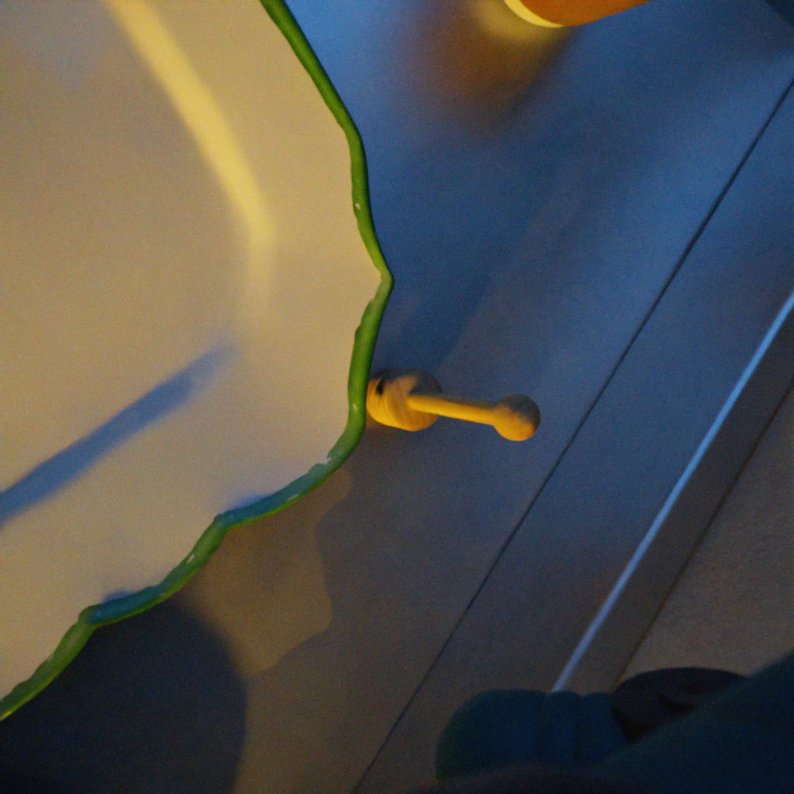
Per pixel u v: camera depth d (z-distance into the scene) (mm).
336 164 353
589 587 333
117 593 336
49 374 342
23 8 335
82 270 344
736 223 395
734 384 333
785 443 325
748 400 333
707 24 414
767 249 365
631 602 323
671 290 407
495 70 388
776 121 417
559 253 399
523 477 398
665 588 326
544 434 400
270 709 372
